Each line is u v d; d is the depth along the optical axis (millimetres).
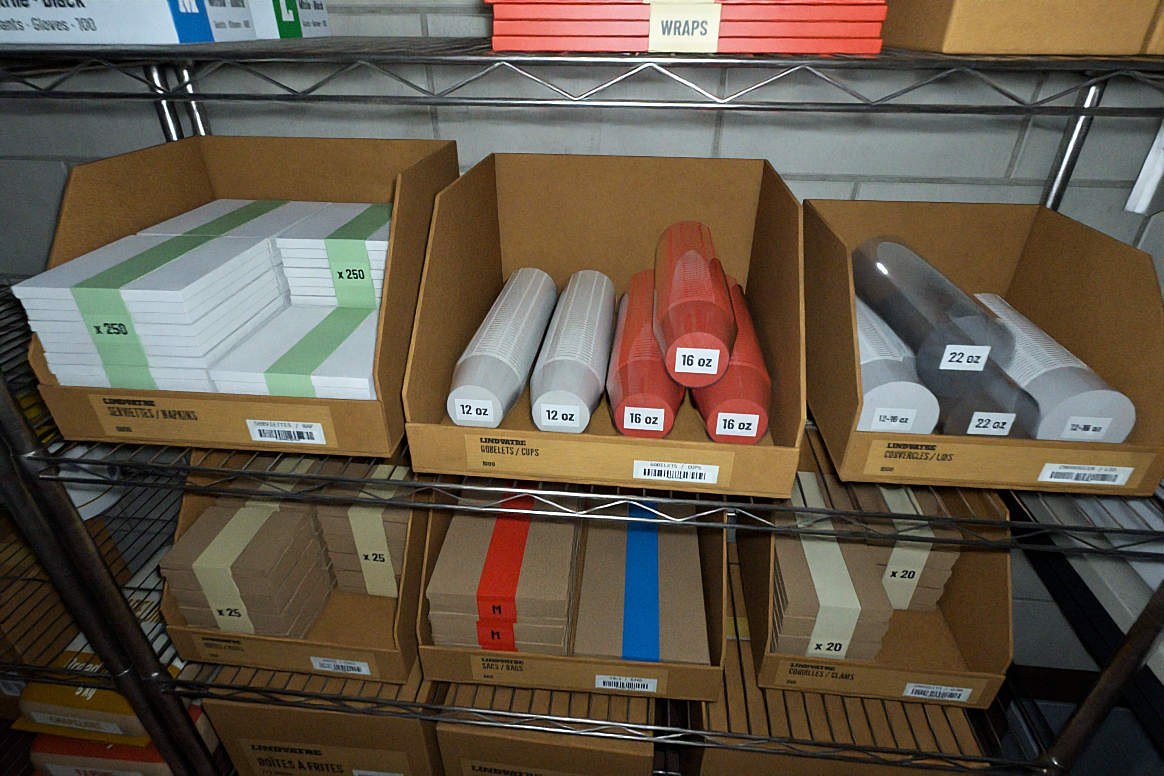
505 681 843
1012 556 1191
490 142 895
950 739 861
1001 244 825
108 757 1032
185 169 845
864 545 866
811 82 818
